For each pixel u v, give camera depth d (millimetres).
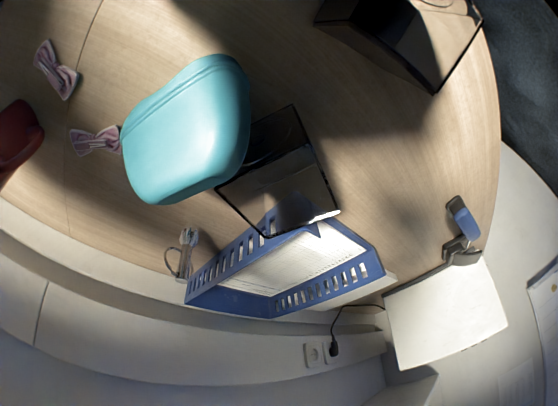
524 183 543
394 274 532
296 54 134
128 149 133
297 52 133
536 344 255
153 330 319
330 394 555
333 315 784
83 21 67
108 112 147
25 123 98
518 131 152
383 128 190
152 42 109
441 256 484
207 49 124
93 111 141
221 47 125
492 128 168
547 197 399
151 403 255
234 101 111
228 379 358
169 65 129
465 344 369
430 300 527
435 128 184
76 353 191
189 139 112
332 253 375
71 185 204
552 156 90
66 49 80
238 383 365
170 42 113
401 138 199
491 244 666
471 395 419
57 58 81
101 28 82
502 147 684
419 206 298
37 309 170
